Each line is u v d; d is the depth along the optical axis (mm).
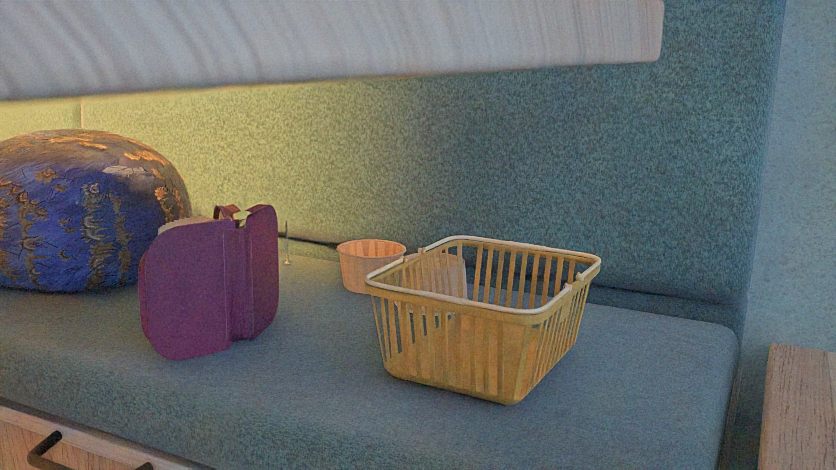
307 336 676
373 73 113
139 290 586
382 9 109
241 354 633
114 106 1038
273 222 691
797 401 557
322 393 567
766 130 711
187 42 74
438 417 535
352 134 887
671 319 742
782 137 774
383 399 560
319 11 95
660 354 655
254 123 943
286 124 923
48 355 625
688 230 742
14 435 672
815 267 785
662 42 731
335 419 529
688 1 716
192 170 993
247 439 532
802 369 614
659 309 778
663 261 756
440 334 669
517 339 673
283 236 966
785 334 811
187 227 596
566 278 812
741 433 853
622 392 581
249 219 636
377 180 880
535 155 798
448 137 837
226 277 625
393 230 880
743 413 847
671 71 731
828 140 756
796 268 793
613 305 798
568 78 774
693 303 768
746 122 708
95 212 745
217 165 975
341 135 893
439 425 524
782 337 813
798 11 744
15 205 728
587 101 768
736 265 729
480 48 147
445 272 733
